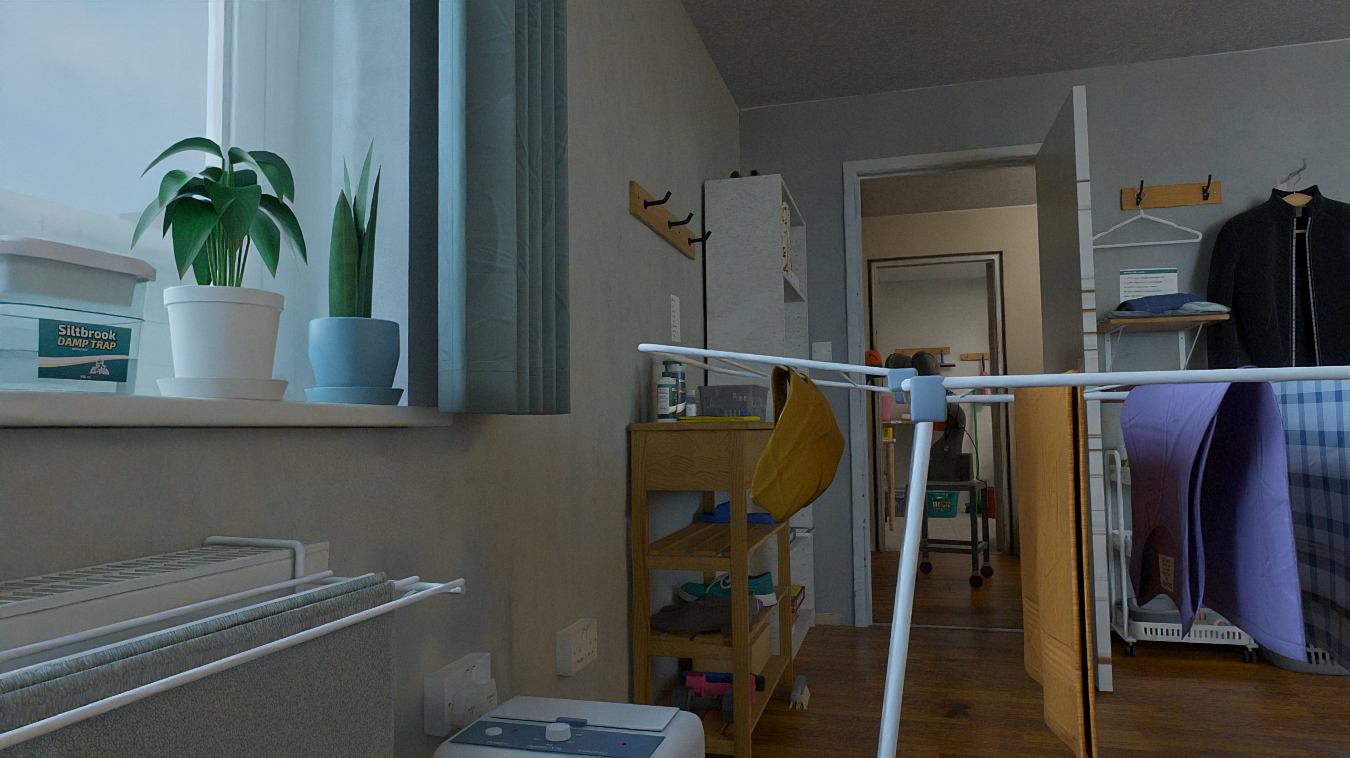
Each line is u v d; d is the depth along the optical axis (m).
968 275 8.414
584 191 1.998
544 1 1.365
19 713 0.432
